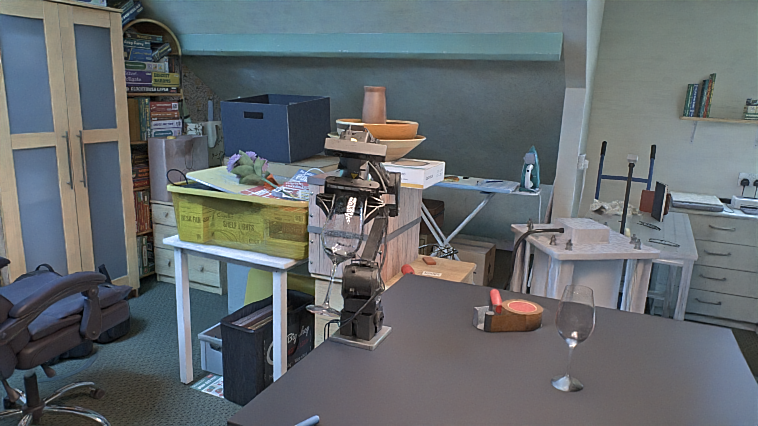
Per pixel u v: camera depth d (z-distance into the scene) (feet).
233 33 12.427
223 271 12.155
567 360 4.431
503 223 16.509
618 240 7.285
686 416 3.712
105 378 8.662
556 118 12.331
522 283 7.998
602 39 12.911
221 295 12.211
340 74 12.924
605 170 13.442
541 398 3.862
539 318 4.961
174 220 12.275
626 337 4.898
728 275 11.235
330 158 10.858
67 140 9.736
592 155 13.496
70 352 9.114
